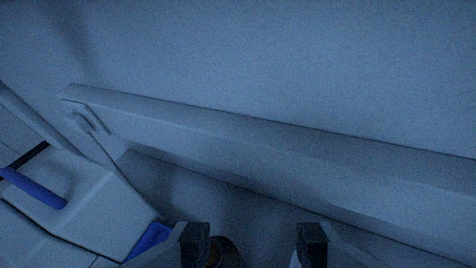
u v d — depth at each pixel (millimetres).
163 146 373
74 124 399
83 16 292
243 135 264
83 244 282
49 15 324
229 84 266
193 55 257
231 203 449
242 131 270
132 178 538
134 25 263
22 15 356
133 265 67
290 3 172
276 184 297
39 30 367
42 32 368
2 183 1841
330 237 81
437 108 181
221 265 253
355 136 240
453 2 133
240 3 189
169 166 549
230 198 458
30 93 654
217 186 484
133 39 282
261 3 181
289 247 373
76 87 437
